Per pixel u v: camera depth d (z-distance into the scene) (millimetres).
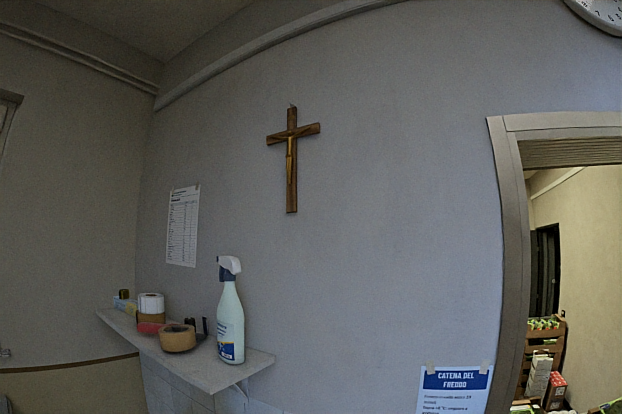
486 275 414
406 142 535
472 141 455
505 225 400
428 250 485
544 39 343
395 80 560
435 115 503
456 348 420
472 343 404
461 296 435
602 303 1132
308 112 684
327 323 581
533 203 3106
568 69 315
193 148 951
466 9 458
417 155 519
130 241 1117
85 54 833
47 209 765
